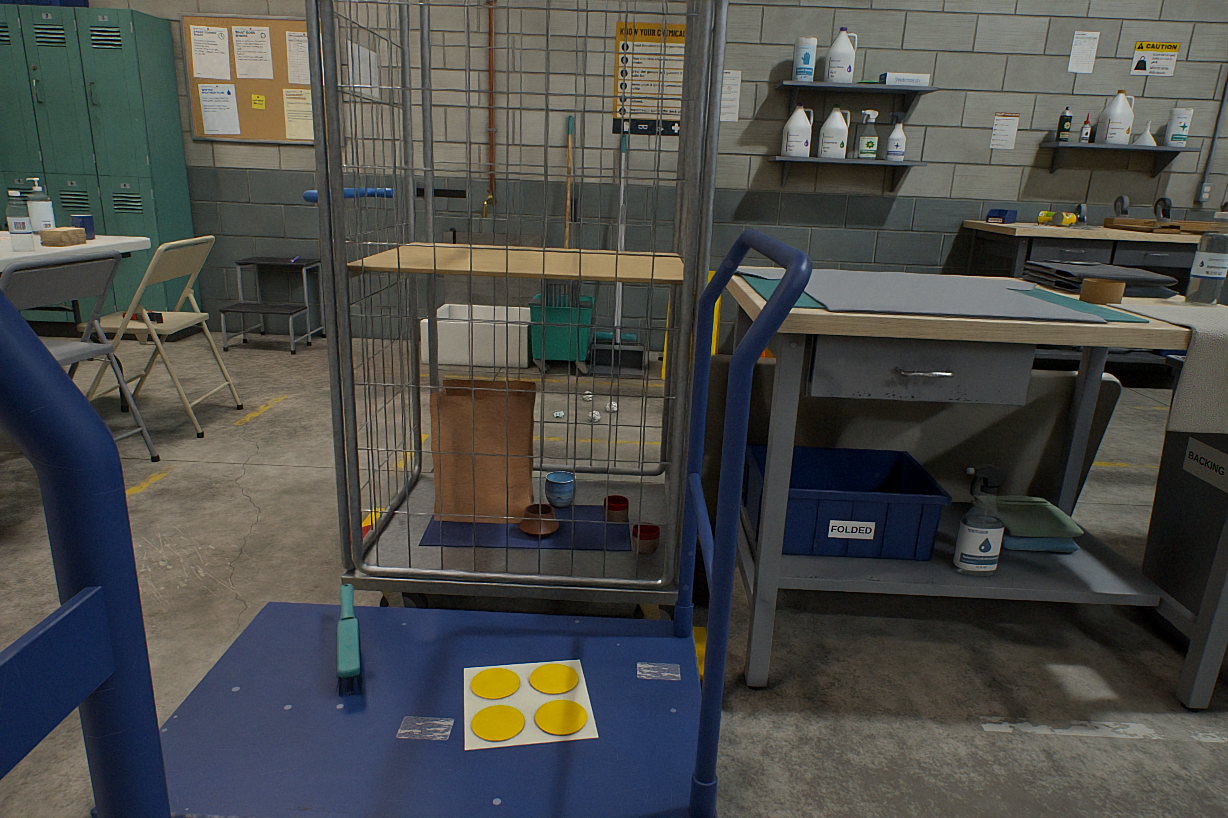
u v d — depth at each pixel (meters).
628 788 1.212
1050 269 2.043
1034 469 2.386
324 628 1.593
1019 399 1.542
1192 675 1.732
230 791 1.175
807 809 1.434
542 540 2.035
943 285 1.882
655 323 5.015
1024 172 4.703
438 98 4.664
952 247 4.837
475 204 4.832
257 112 4.699
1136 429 3.824
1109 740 1.647
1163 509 2.074
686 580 1.577
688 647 1.580
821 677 1.816
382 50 4.596
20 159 4.447
